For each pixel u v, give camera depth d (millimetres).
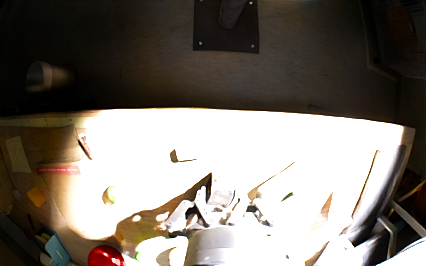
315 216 348
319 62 1074
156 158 301
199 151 281
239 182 314
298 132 289
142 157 301
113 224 344
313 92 1138
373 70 1051
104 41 1036
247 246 123
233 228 142
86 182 290
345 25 961
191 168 306
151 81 1128
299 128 287
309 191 324
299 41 1039
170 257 330
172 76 1121
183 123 285
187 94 1154
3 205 256
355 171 316
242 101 1165
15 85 1070
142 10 984
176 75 1120
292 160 303
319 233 370
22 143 299
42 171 287
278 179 281
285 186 267
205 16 998
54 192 305
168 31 1036
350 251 289
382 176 322
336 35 999
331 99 1148
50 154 301
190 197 323
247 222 180
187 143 294
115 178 315
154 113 281
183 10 994
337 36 1000
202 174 309
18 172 330
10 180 336
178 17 1009
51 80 796
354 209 354
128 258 396
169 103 1169
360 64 1050
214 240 127
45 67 723
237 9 705
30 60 1014
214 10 985
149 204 330
